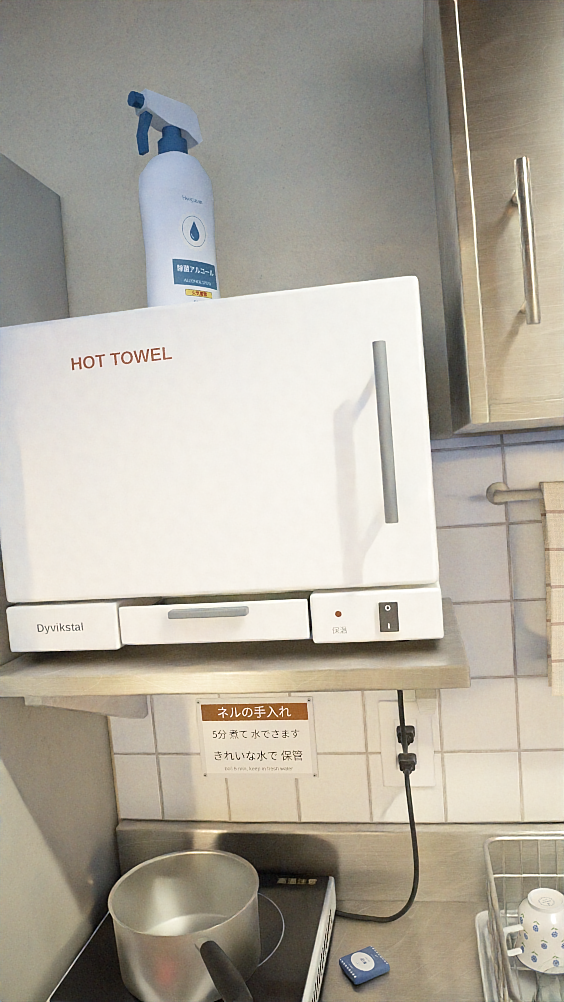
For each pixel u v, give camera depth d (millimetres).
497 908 717
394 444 668
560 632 831
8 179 855
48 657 772
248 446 693
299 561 692
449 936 868
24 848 793
